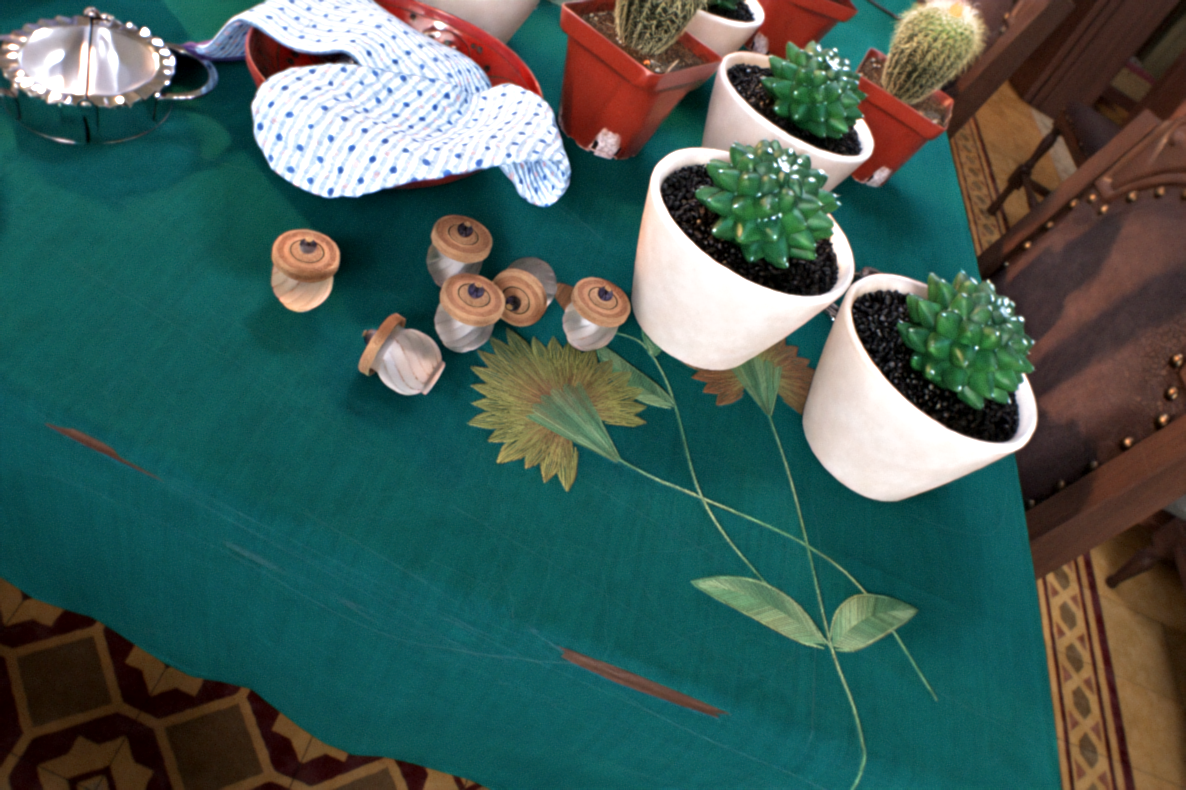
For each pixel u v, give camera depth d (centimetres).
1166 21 417.6
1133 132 73.7
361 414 39.2
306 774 96.2
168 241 41.5
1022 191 300.9
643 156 62.9
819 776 37.0
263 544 35.0
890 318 46.9
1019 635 45.1
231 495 34.2
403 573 34.9
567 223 54.1
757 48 83.5
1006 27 106.6
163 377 36.4
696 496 43.3
